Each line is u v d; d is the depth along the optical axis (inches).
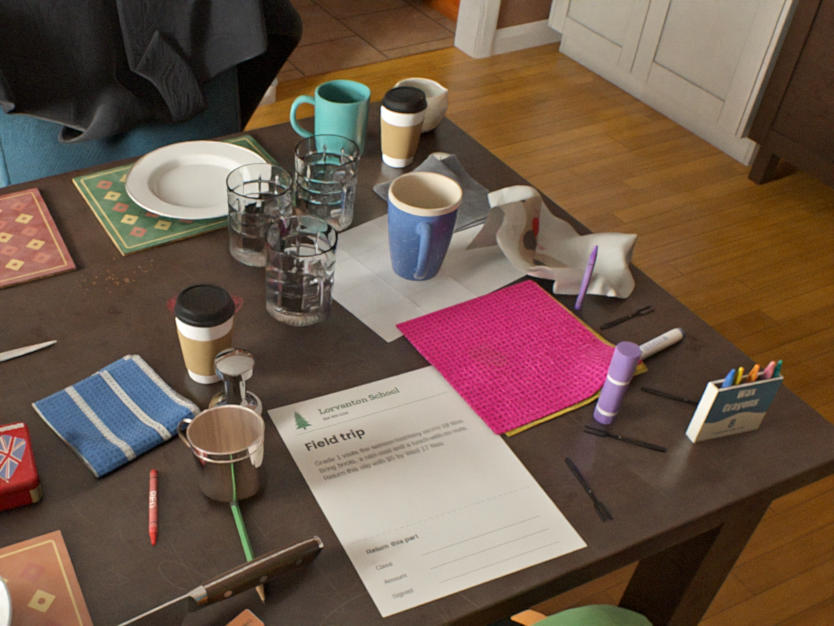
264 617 32.63
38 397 40.98
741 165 110.54
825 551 69.61
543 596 34.14
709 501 35.93
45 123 58.79
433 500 36.28
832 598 66.59
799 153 99.29
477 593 33.15
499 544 34.67
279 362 42.33
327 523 35.59
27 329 44.40
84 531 35.55
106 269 47.77
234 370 37.07
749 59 102.03
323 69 131.31
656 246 98.72
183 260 48.20
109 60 57.41
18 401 40.82
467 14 131.36
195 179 53.28
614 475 37.01
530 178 109.10
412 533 35.14
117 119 57.78
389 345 43.02
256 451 34.99
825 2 91.75
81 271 47.69
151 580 33.86
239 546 34.89
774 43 98.61
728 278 94.44
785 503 73.07
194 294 39.32
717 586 45.68
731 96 105.68
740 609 66.15
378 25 142.21
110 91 58.08
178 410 39.43
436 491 36.60
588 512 35.69
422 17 144.21
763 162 105.51
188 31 58.60
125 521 35.87
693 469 37.14
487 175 53.71
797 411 39.37
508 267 47.16
